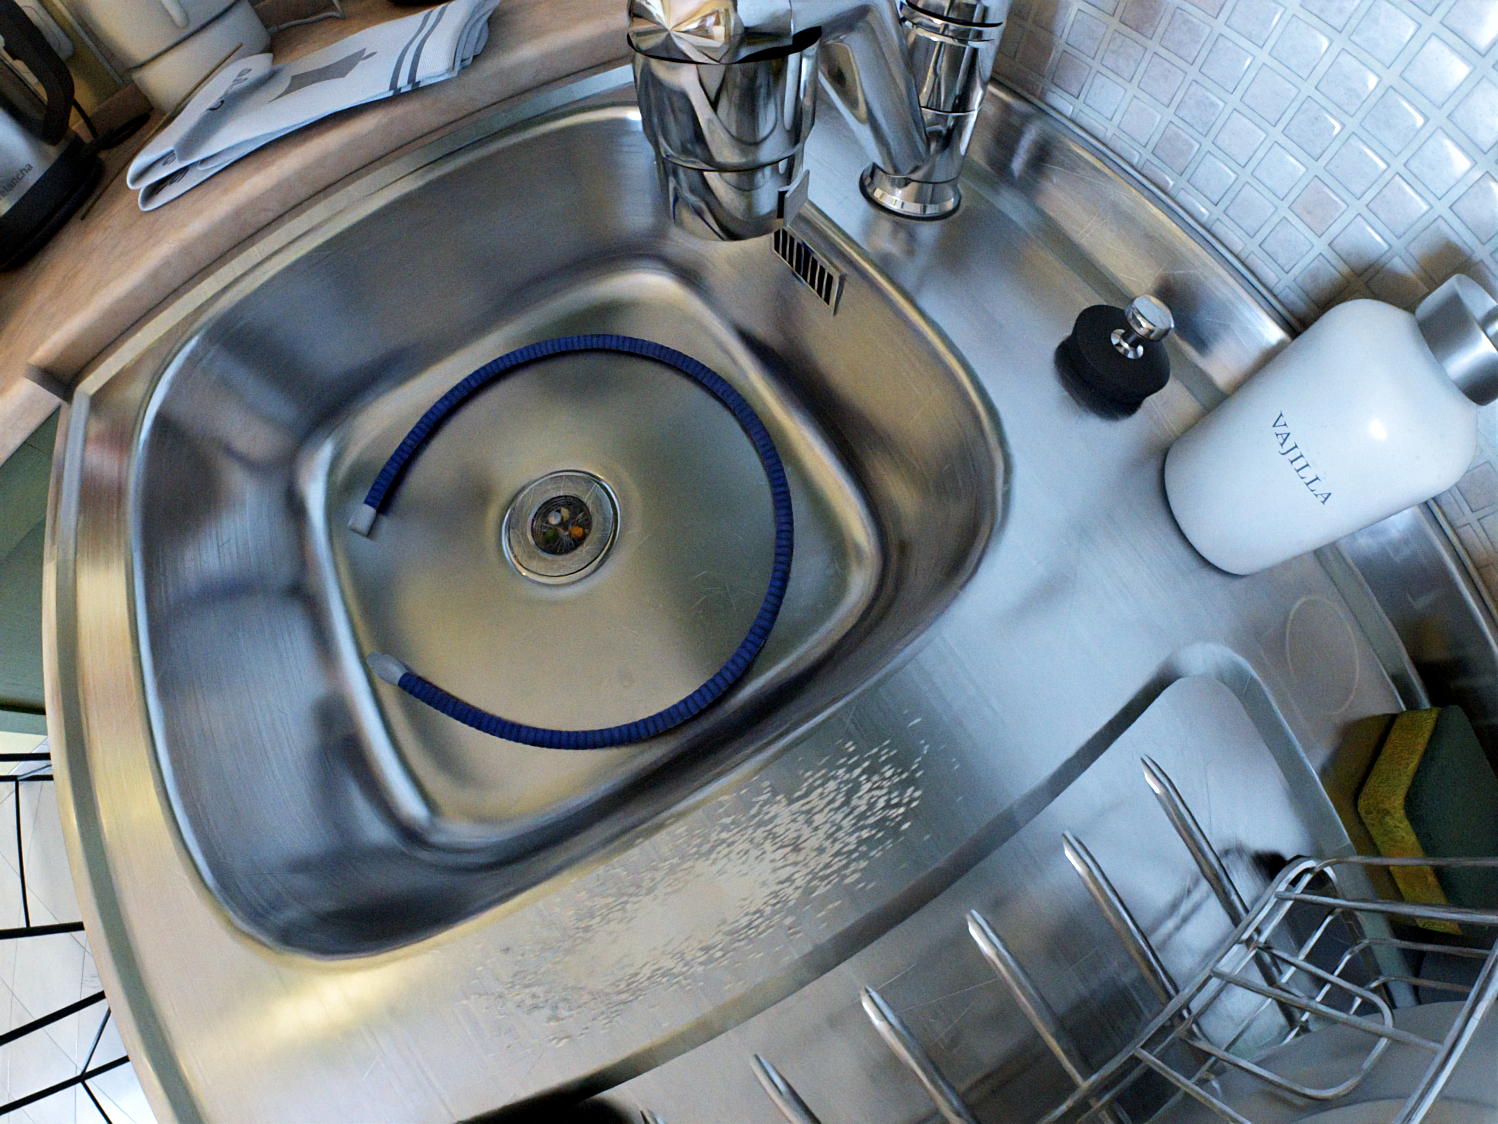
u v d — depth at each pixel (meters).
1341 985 0.086
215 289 0.244
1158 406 0.215
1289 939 0.138
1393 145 0.100
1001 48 0.215
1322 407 0.118
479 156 0.286
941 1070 0.132
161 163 0.224
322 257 0.271
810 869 0.152
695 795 0.162
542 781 0.303
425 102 0.262
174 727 0.168
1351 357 0.107
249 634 0.246
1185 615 0.181
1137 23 0.153
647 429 0.390
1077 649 0.177
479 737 0.312
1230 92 0.141
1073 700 0.171
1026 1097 0.126
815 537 0.361
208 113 0.222
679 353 0.398
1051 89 0.209
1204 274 0.190
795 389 0.373
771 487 0.366
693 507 0.369
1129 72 0.171
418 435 0.377
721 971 0.141
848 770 0.163
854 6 0.063
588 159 0.324
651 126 0.064
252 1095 0.107
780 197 0.076
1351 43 0.093
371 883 0.206
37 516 0.249
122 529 0.187
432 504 0.368
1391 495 0.109
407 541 0.357
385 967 0.134
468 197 0.304
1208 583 0.185
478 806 0.295
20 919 0.656
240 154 0.234
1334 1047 0.077
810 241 0.263
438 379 0.397
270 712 0.233
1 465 0.199
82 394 0.216
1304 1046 0.086
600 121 0.300
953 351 0.221
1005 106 0.226
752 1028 0.138
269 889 0.160
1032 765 0.163
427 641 0.332
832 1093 0.130
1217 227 0.182
